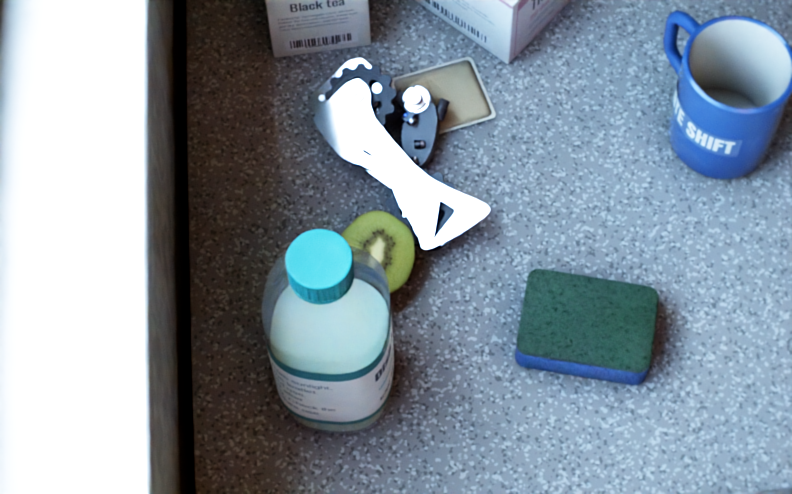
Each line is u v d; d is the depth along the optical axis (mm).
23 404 793
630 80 1170
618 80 1171
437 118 1134
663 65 1176
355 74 1130
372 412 1027
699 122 1079
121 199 843
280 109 1167
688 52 1067
